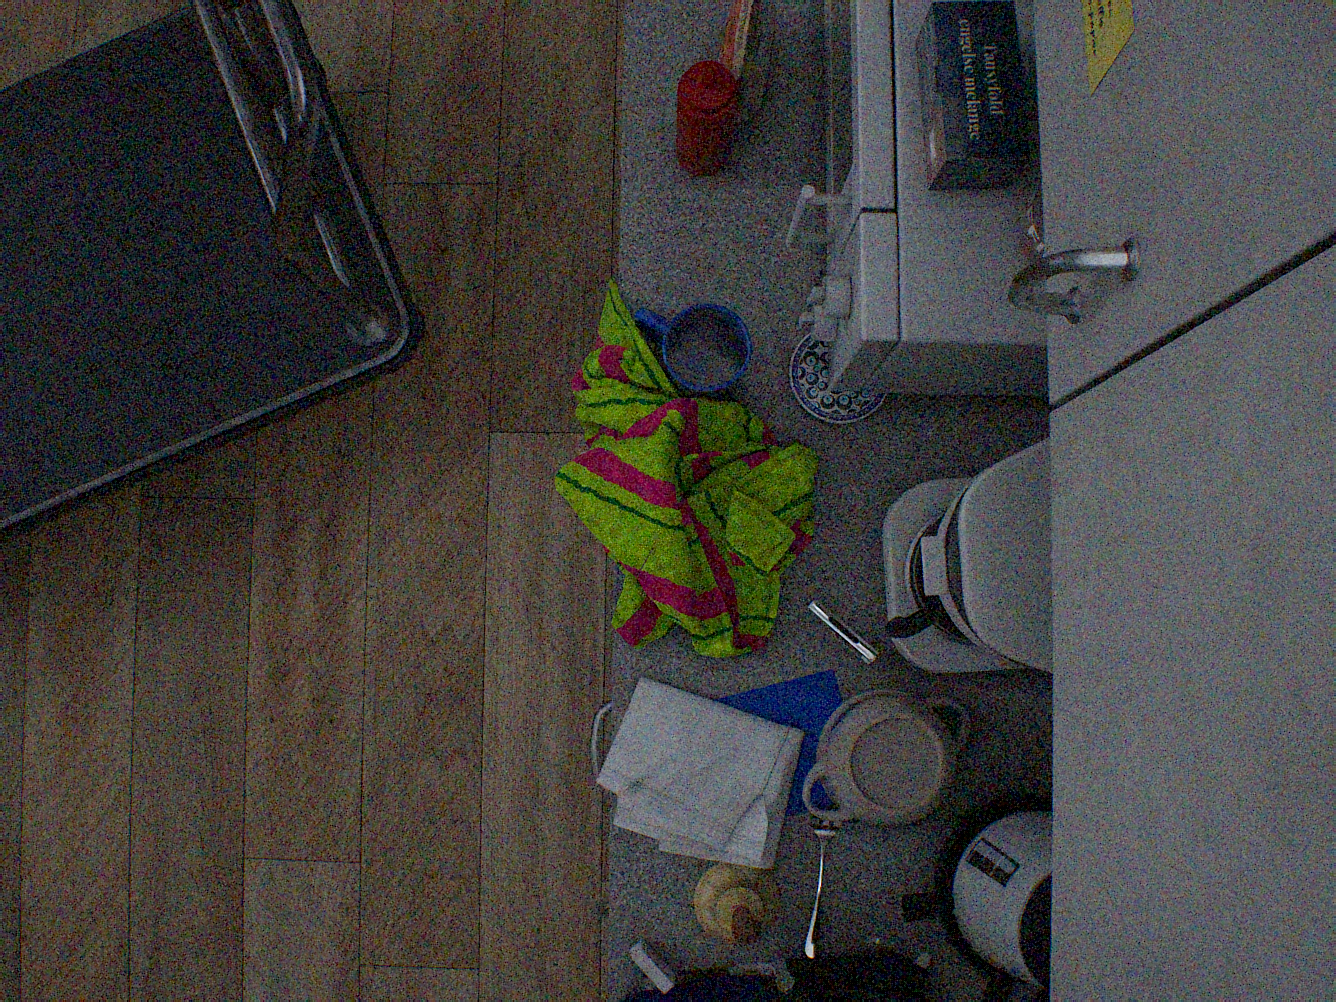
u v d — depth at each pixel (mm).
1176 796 580
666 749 1323
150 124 2035
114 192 2024
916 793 1262
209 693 2231
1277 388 488
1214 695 542
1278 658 483
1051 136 791
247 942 2185
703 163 1353
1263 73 494
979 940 1218
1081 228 734
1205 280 557
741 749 1320
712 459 1332
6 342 2000
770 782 1313
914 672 1339
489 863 2199
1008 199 1126
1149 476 626
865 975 1287
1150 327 625
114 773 2216
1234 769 519
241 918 2190
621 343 1368
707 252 1386
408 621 2243
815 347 1366
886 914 1313
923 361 1192
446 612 2244
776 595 1328
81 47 2356
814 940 1300
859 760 1265
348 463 2272
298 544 2257
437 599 2246
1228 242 532
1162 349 609
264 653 2237
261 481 2269
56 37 2359
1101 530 697
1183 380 583
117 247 2014
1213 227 548
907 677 1338
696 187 1393
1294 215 472
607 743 2220
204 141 2032
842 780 1263
